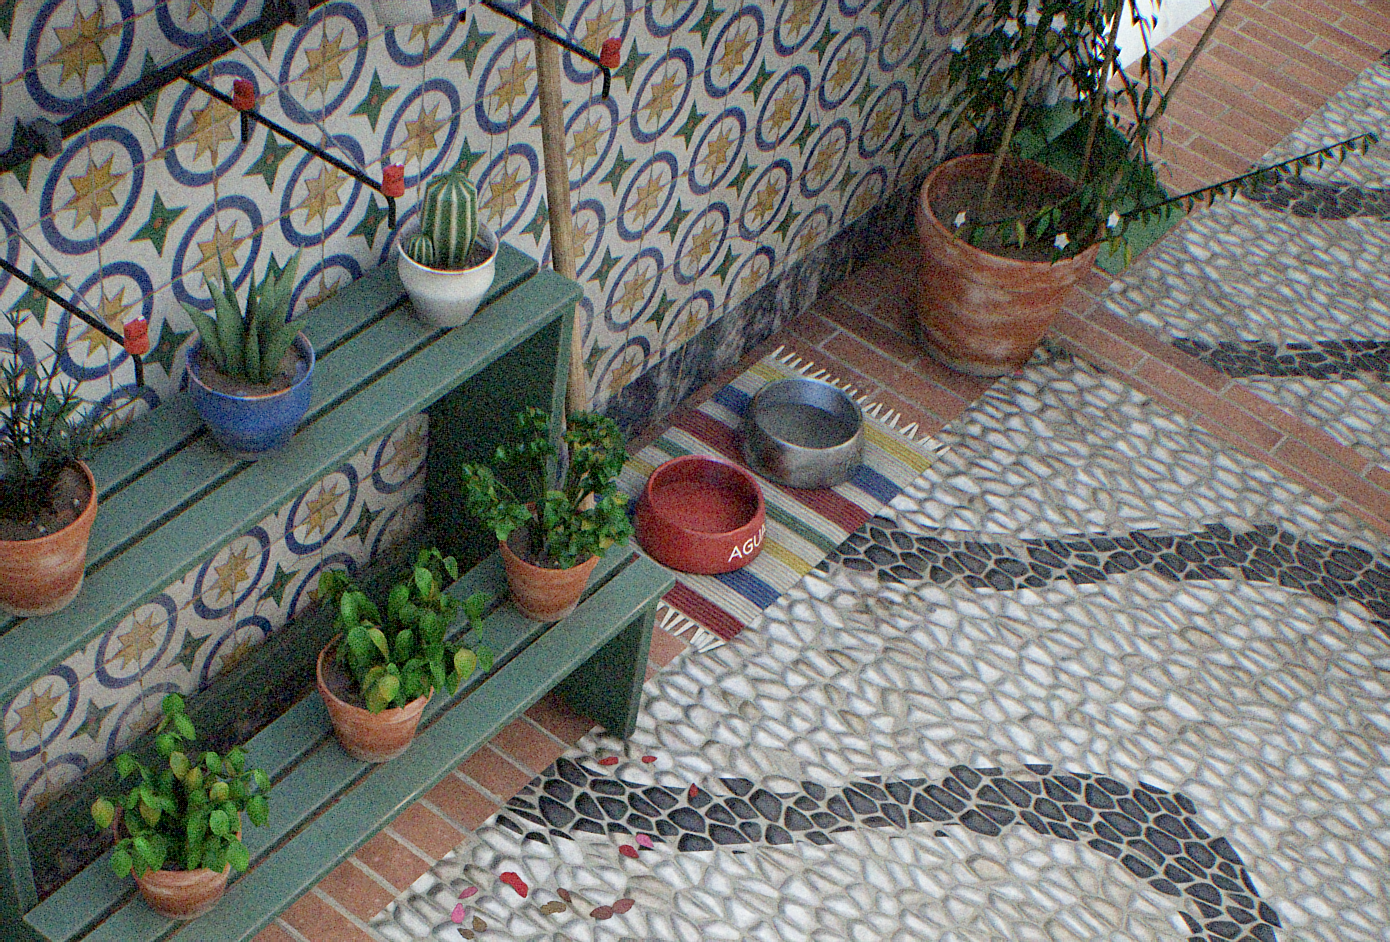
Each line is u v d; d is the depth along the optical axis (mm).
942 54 2910
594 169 2363
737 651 2651
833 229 2972
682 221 2602
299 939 2339
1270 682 2710
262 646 2411
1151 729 2641
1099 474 2913
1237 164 3404
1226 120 3480
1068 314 3118
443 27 1986
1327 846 2556
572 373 2280
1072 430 2962
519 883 2410
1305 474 2959
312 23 1834
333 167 1984
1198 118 3474
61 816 2239
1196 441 2976
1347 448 3002
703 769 2534
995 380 3010
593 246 2466
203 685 2359
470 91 2084
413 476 2454
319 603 2456
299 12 1763
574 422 2206
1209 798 2583
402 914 2372
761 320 2960
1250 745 2641
